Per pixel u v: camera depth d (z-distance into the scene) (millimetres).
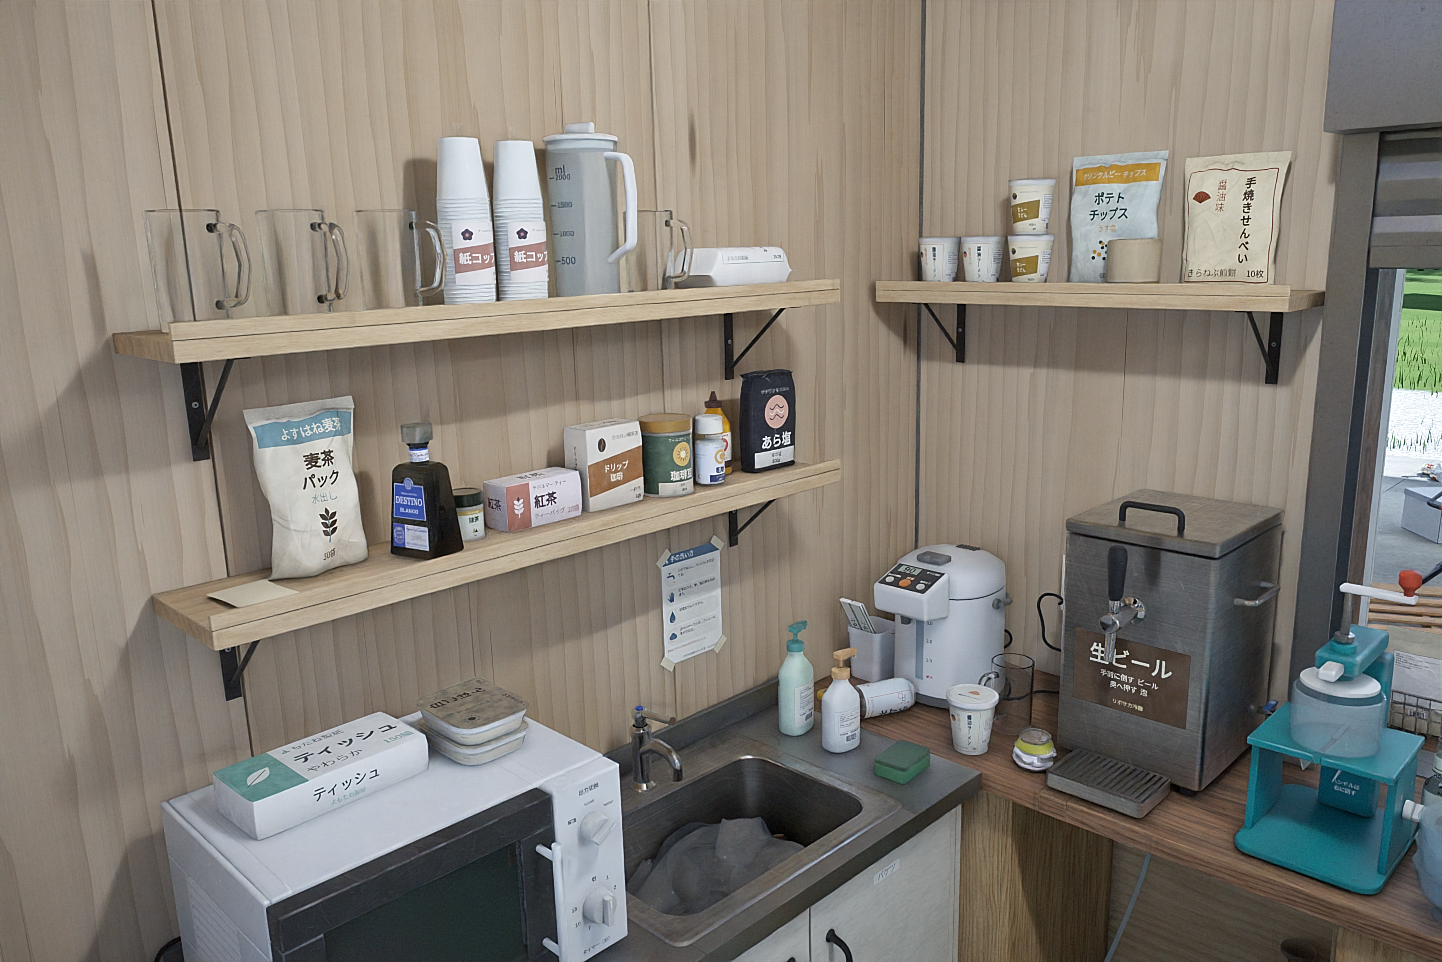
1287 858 1593
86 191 1226
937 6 2247
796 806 1933
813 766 1934
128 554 1310
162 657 1355
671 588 1968
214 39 1300
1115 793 1752
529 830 1310
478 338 1616
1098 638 1853
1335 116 1611
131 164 1255
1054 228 2150
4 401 1198
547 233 1678
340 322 1248
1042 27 2096
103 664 1307
